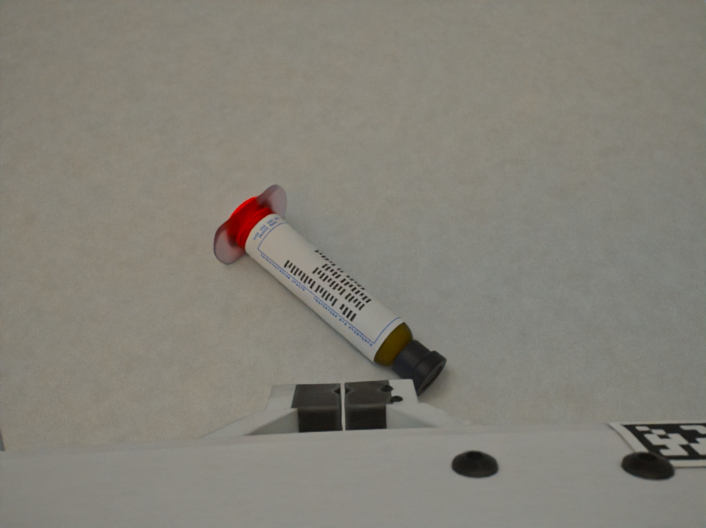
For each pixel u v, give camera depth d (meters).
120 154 0.315
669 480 0.090
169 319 0.273
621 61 0.346
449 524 0.082
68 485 0.094
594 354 0.267
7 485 0.095
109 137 0.319
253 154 0.315
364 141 0.320
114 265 0.285
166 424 0.252
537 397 0.258
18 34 0.351
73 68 0.341
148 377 0.261
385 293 0.279
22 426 0.252
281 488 0.091
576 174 0.311
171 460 0.099
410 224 0.297
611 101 0.332
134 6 0.363
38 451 0.106
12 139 0.318
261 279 0.282
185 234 0.293
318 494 0.089
